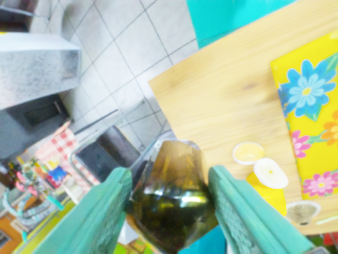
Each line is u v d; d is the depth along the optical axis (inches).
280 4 8.72
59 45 40.53
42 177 37.81
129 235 45.69
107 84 50.88
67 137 33.00
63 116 66.55
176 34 33.96
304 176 10.38
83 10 39.16
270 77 8.29
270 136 10.17
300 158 9.82
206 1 10.66
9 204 66.22
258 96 9.17
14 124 44.33
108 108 57.13
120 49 41.77
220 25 11.25
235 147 11.39
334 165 8.80
